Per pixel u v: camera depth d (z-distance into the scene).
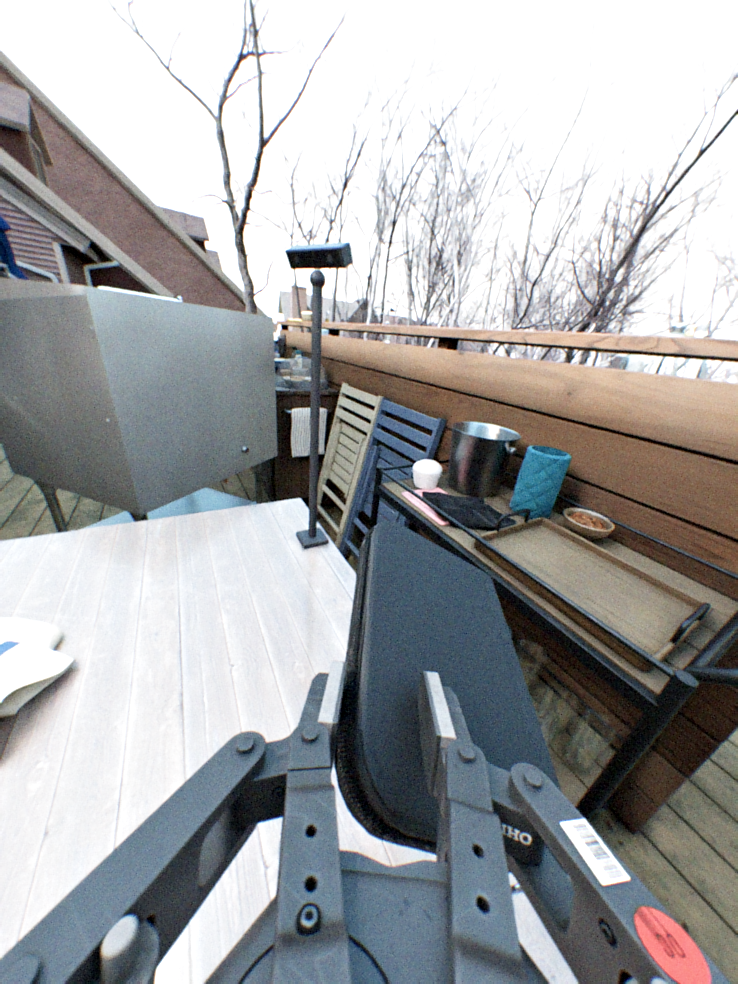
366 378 1.765
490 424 1.005
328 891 0.063
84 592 0.551
